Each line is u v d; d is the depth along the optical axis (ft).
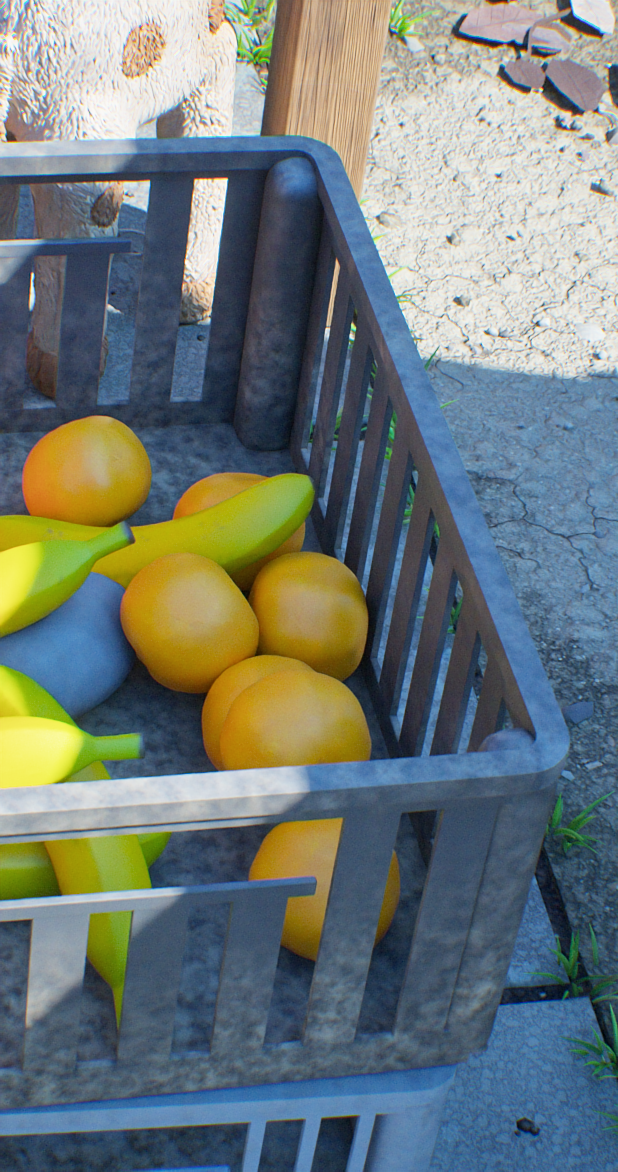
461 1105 4.116
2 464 4.205
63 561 3.655
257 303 4.131
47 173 3.927
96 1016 3.423
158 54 4.869
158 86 4.929
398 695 3.803
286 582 3.802
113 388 5.318
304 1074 3.406
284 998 3.484
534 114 6.314
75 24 4.753
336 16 5.038
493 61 6.457
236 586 3.745
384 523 3.796
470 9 6.639
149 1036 3.285
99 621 3.769
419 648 3.661
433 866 3.182
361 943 3.251
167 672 3.727
